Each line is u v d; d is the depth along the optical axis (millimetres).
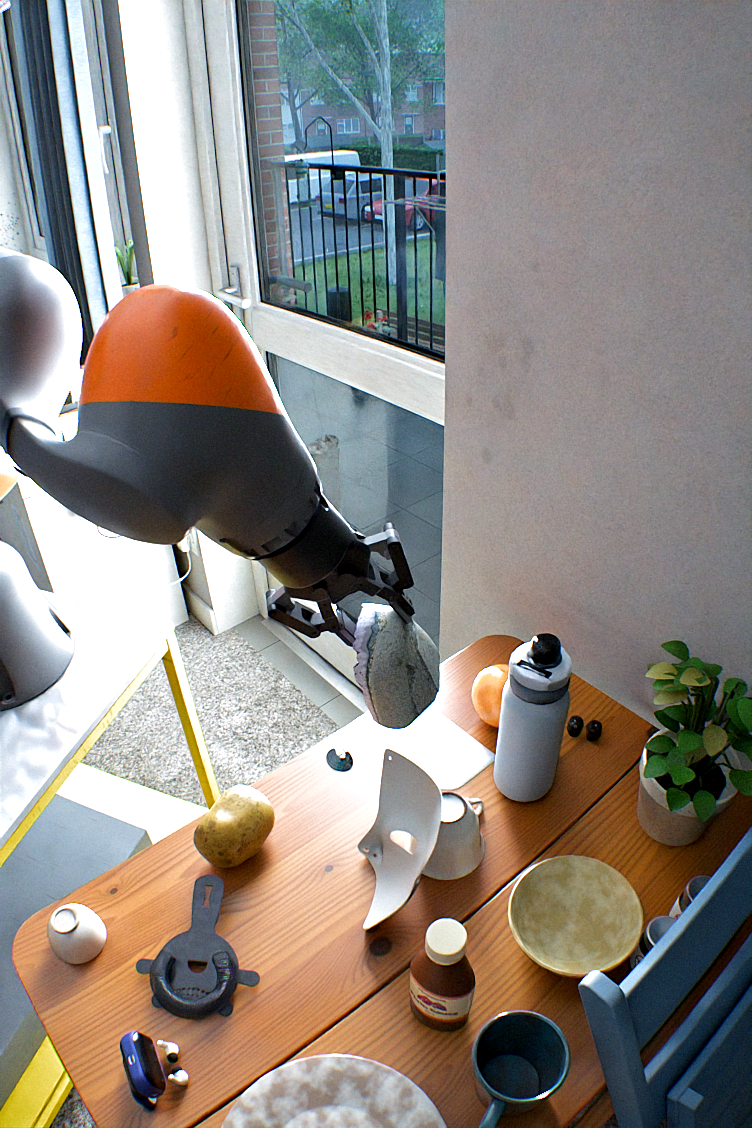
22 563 1071
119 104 1396
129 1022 631
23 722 1039
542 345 844
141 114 1385
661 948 552
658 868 753
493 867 773
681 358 706
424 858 703
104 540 1970
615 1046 511
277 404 507
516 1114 535
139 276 1658
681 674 667
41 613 1099
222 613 2214
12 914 1212
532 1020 552
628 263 705
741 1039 630
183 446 443
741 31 502
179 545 2080
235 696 2025
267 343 1658
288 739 1894
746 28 497
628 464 819
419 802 760
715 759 718
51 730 1027
